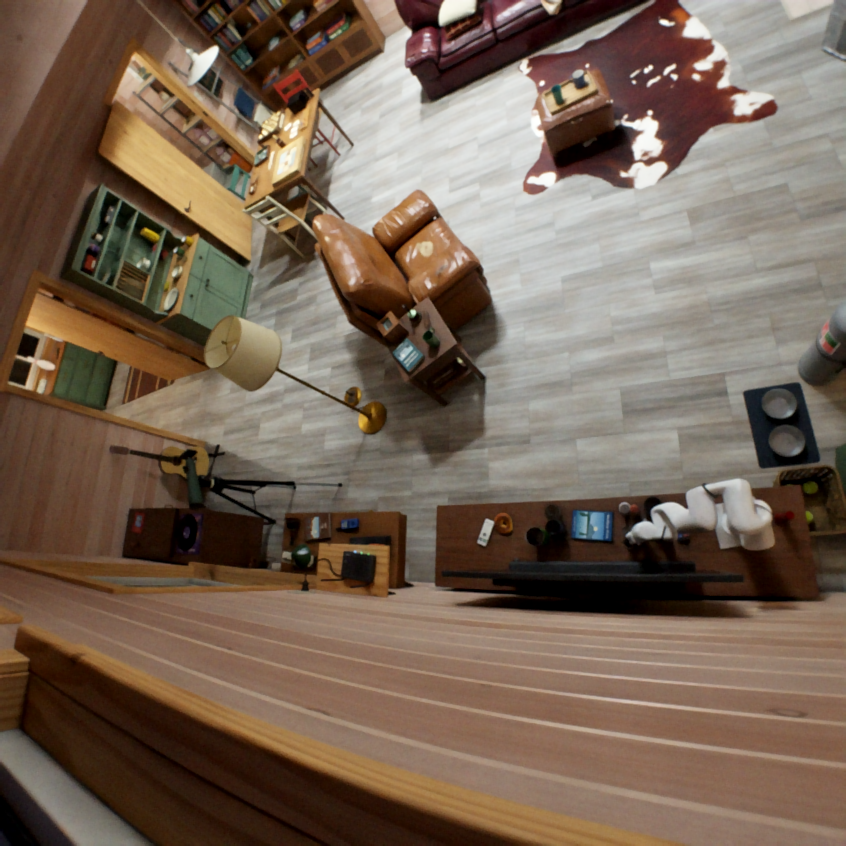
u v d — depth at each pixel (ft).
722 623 3.507
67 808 1.054
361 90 16.786
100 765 1.162
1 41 6.958
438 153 13.309
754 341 7.564
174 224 15.233
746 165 8.346
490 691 1.787
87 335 14.121
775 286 7.570
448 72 13.048
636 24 10.671
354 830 0.723
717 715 1.413
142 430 13.554
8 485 10.136
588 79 9.407
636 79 10.245
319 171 16.587
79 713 1.286
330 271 10.175
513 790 0.972
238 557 11.373
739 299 7.866
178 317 13.984
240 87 17.628
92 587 4.348
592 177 10.232
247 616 3.534
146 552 11.508
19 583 4.151
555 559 6.665
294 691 1.683
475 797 0.866
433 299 9.556
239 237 17.069
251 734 0.919
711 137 8.883
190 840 0.913
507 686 1.881
